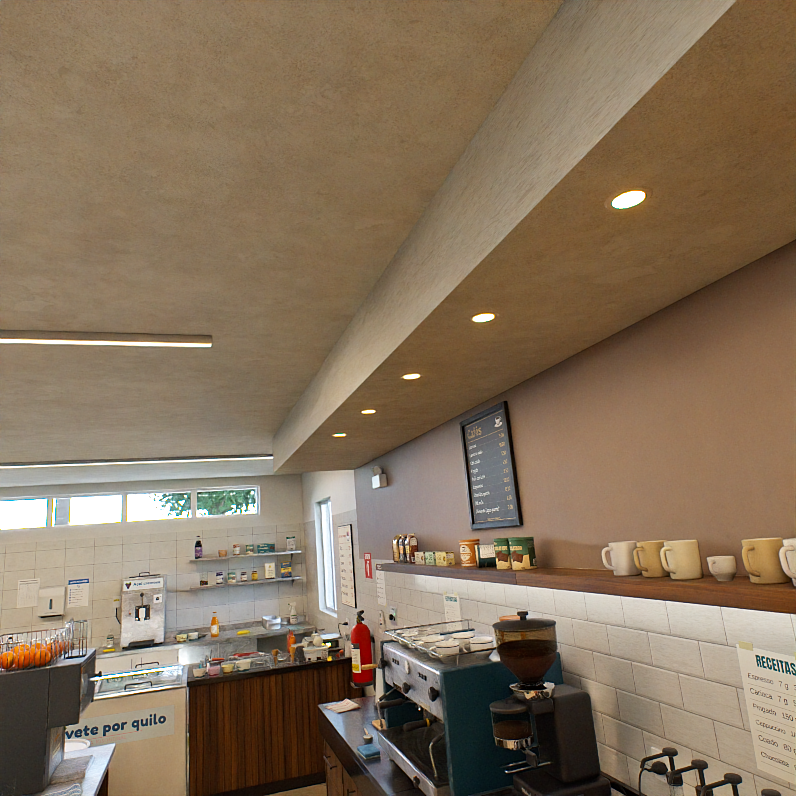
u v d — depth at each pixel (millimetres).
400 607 4028
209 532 7298
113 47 1060
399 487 4038
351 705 3348
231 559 7300
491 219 1298
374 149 1398
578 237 1270
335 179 1502
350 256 1918
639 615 1852
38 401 3324
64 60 1079
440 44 1112
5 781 2504
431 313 1642
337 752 2970
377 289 2114
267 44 1081
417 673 2239
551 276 1460
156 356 2731
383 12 1034
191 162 1391
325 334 2624
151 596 6509
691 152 1002
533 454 2431
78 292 2016
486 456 2807
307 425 3455
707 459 1604
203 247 1785
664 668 1754
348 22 1049
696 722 1642
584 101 986
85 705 2844
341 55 1119
